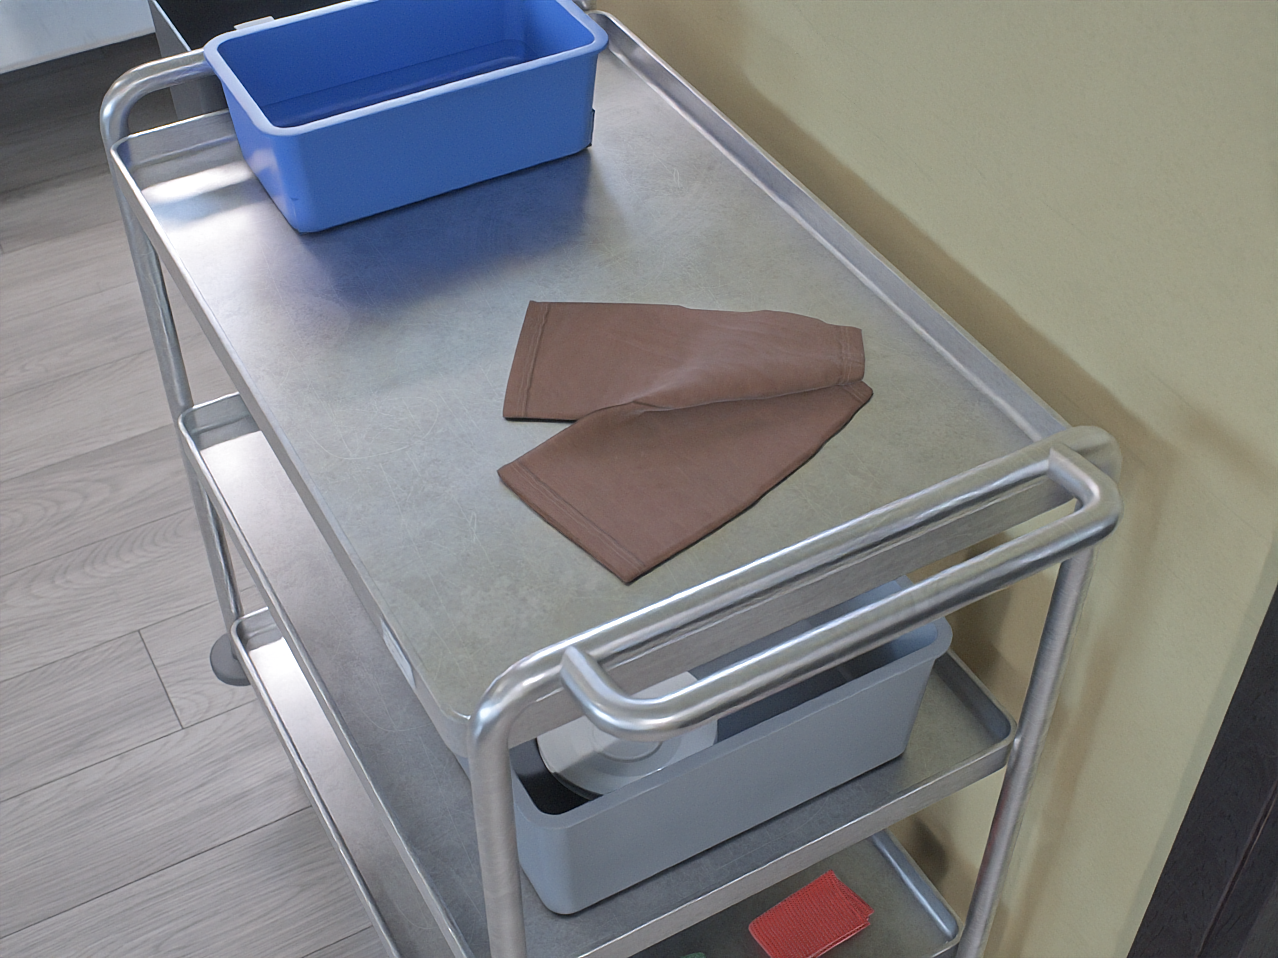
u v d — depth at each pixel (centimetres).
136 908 192.2
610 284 135.1
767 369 124.0
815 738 129.7
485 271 136.3
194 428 169.2
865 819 133.2
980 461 120.1
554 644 97.4
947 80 127.0
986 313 133.1
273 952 188.3
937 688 145.8
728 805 129.9
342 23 146.6
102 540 235.2
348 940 189.5
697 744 137.6
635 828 124.6
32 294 276.3
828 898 165.6
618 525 114.7
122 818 201.3
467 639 107.8
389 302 133.3
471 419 123.2
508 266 136.8
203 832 199.9
